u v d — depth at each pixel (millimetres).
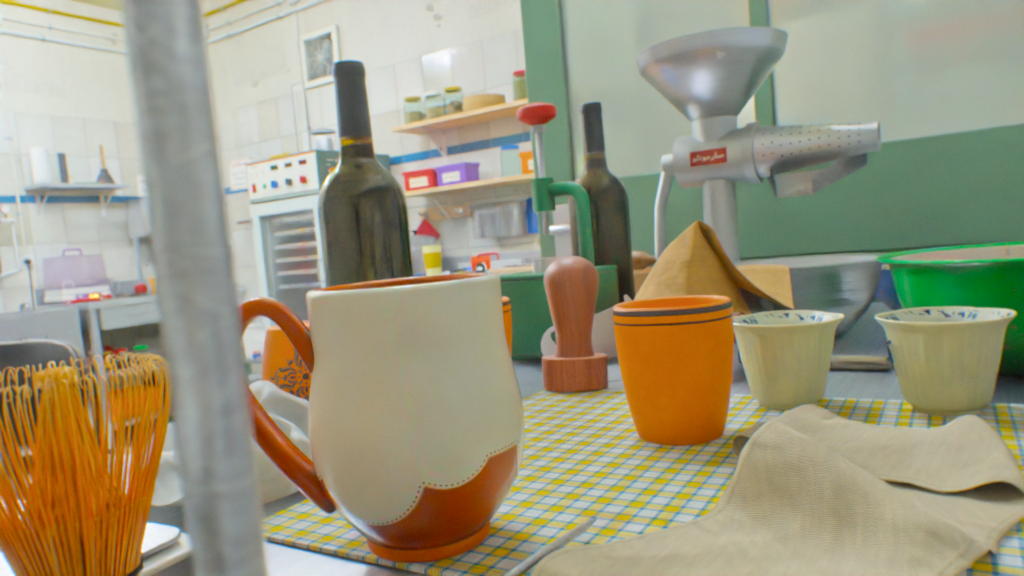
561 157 1432
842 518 287
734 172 958
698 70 920
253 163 3883
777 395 501
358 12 4124
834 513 290
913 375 460
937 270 543
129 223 4796
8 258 4304
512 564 302
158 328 5068
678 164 990
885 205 1140
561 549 298
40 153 4332
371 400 288
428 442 286
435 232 3943
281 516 383
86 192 4690
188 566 313
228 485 77
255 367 5001
